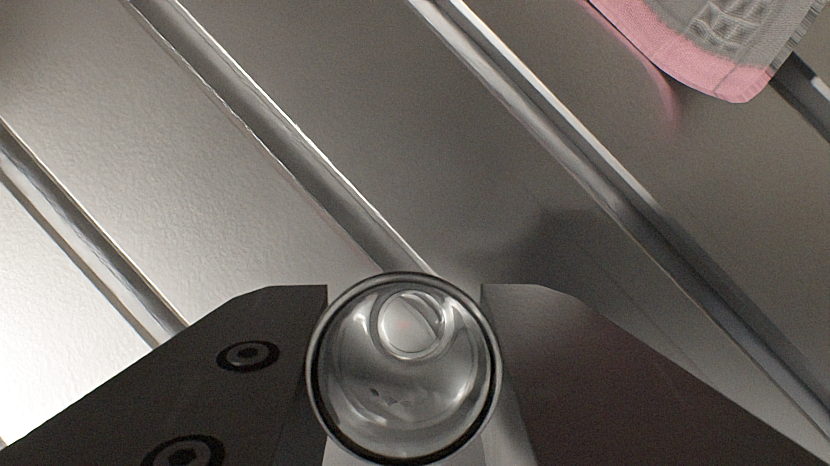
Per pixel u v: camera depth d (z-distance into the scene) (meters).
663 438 0.064
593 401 0.070
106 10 0.154
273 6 0.154
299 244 0.151
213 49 0.166
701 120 0.153
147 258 0.151
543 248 0.151
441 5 0.164
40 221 0.152
